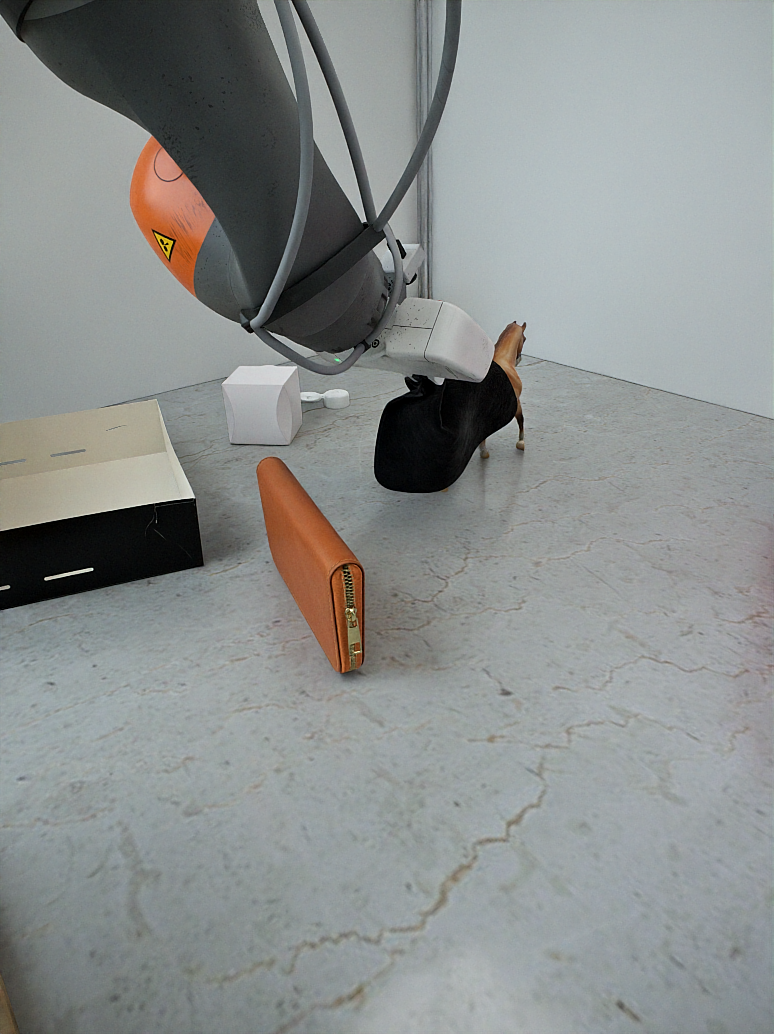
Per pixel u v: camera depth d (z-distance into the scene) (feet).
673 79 3.000
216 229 1.536
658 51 3.011
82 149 3.096
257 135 1.340
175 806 1.428
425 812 1.397
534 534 2.325
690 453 2.846
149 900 1.254
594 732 1.566
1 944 1.194
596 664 1.761
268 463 2.044
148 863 1.318
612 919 1.199
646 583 2.061
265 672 1.773
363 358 2.141
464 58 3.786
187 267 1.616
